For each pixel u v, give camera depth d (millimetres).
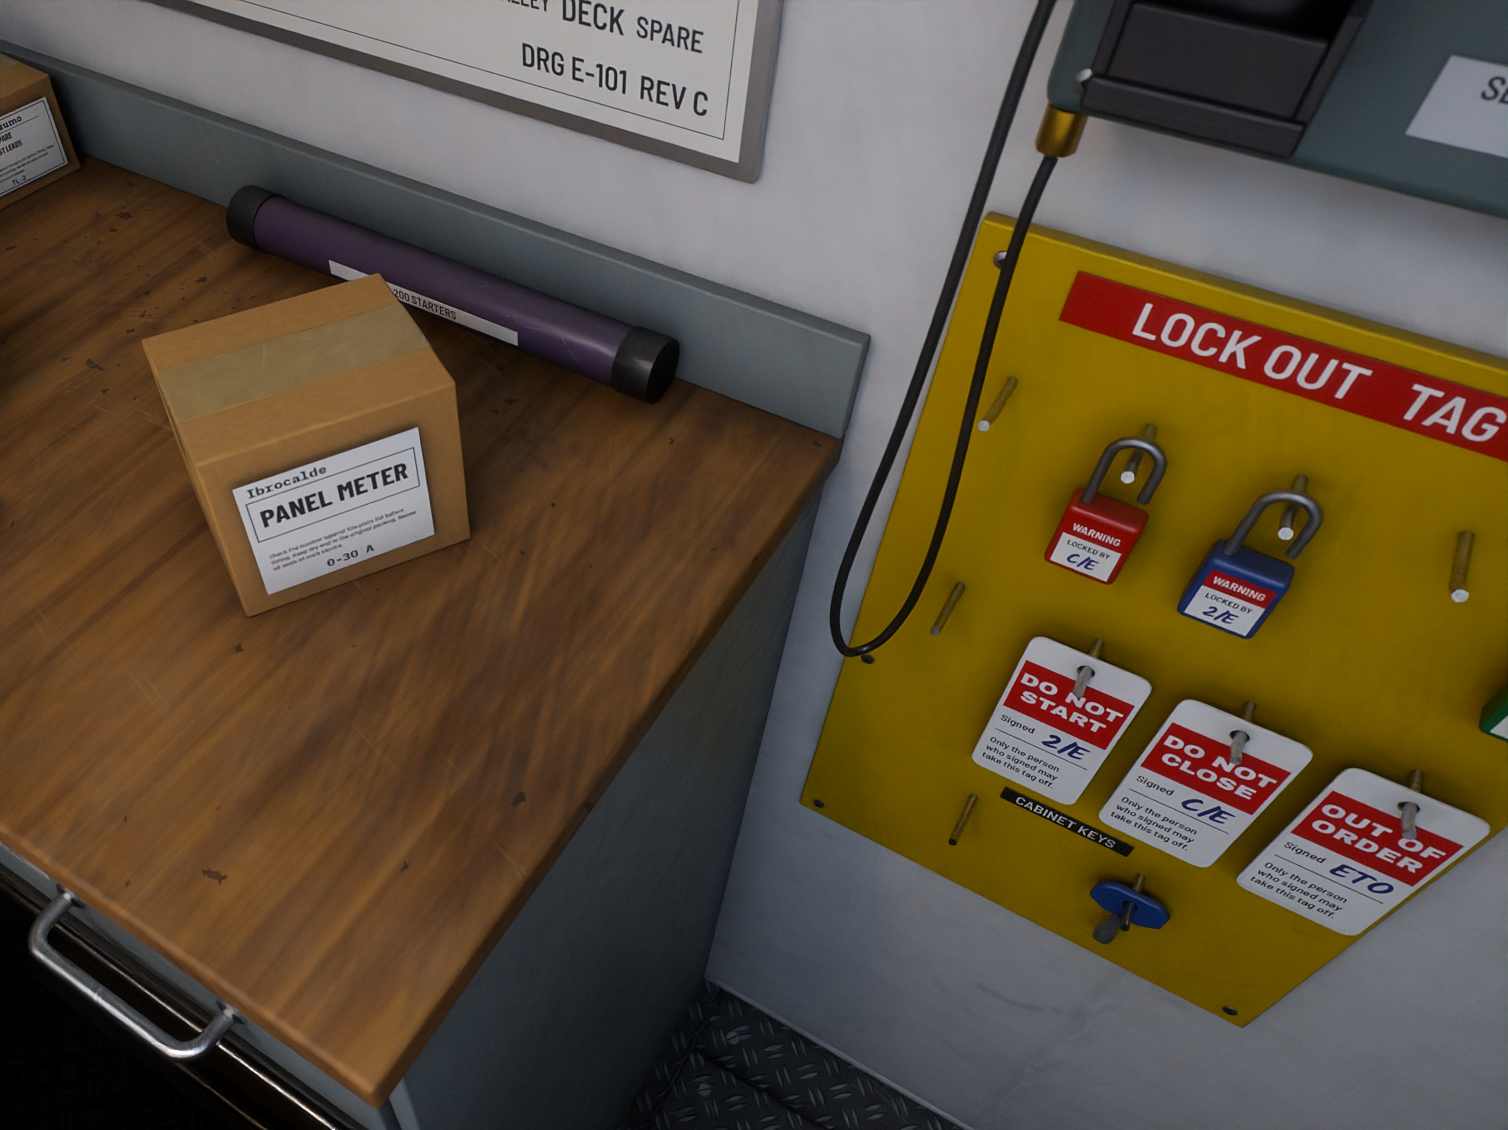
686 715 672
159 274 808
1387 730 612
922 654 771
